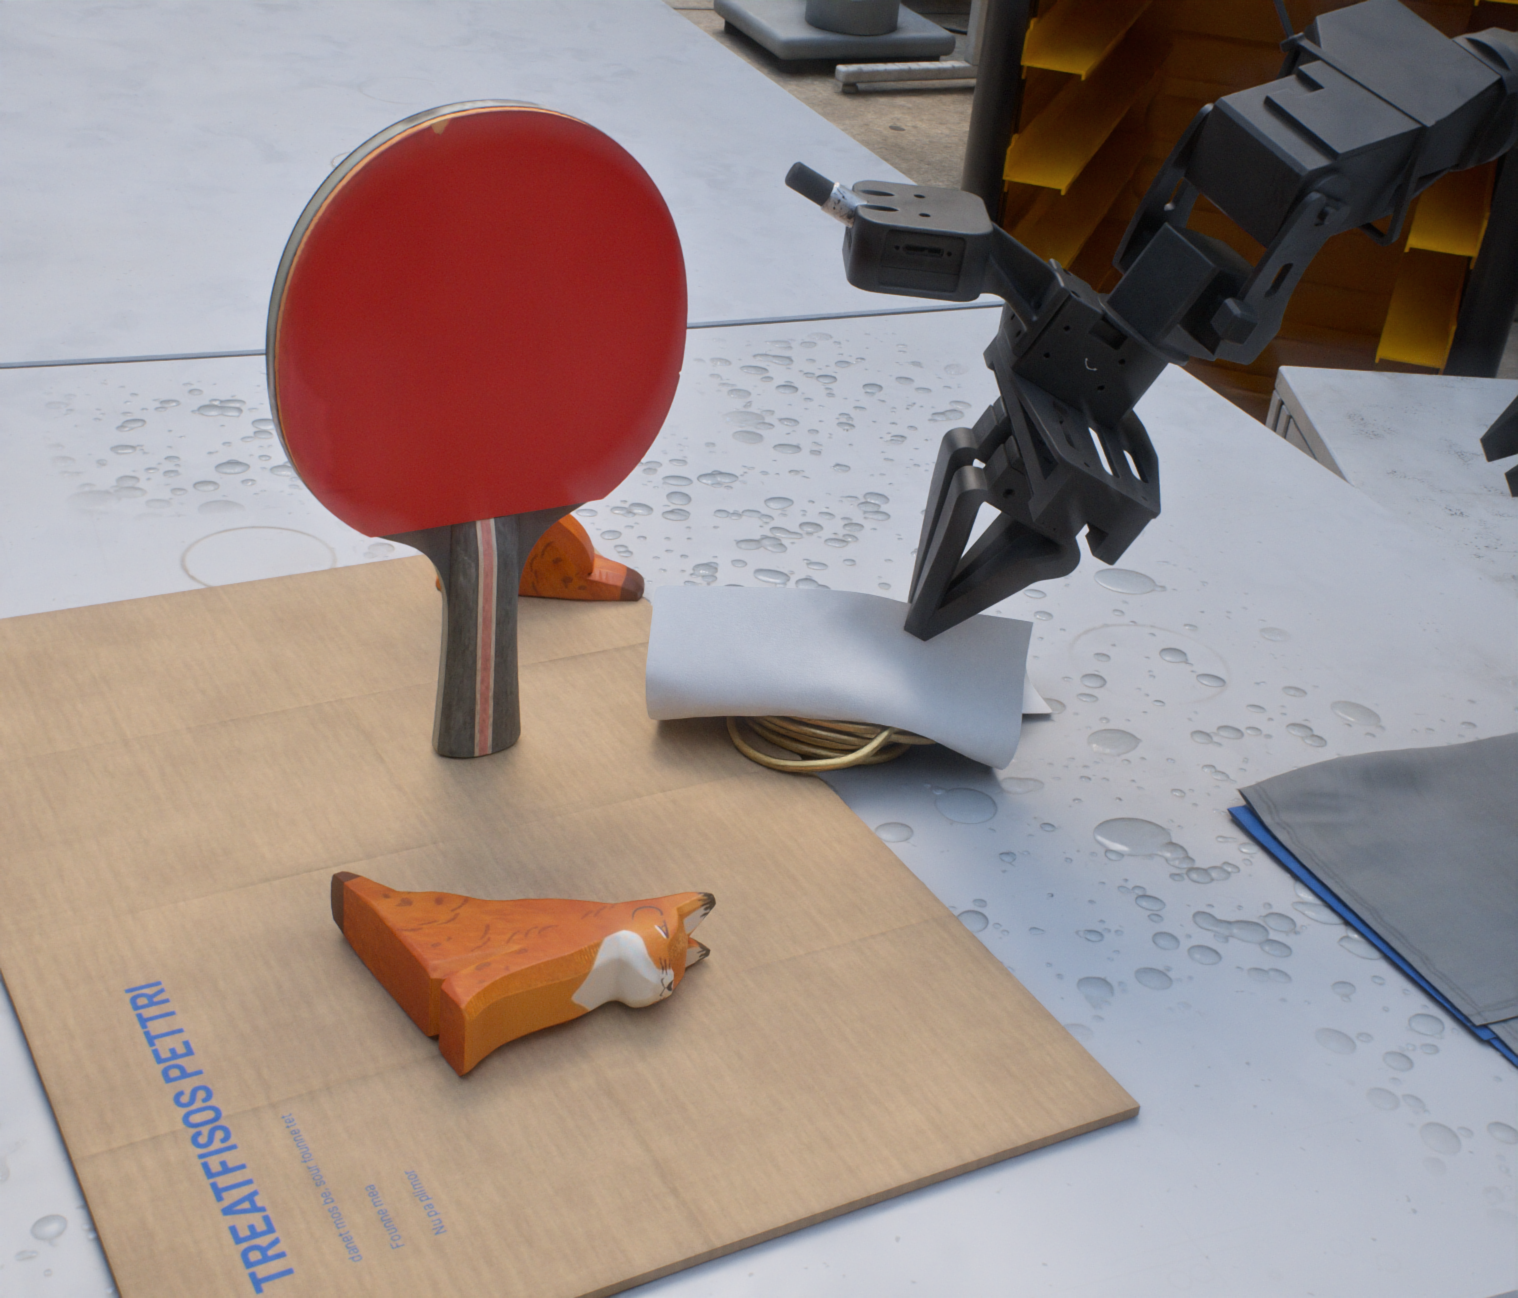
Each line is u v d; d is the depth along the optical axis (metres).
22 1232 0.591
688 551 0.977
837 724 0.812
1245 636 0.952
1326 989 0.733
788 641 0.815
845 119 4.299
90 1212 0.595
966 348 1.231
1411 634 0.967
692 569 0.962
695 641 0.816
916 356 1.214
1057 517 0.718
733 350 1.198
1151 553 1.017
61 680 0.826
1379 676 0.930
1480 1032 0.717
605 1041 0.669
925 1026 0.689
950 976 0.712
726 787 0.800
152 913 0.706
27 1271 0.580
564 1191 0.612
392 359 0.707
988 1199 0.631
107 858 0.730
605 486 0.776
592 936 0.669
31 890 0.712
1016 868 0.779
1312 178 0.712
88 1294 0.574
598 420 0.761
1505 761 0.854
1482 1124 0.681
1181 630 0.951
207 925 0.703
